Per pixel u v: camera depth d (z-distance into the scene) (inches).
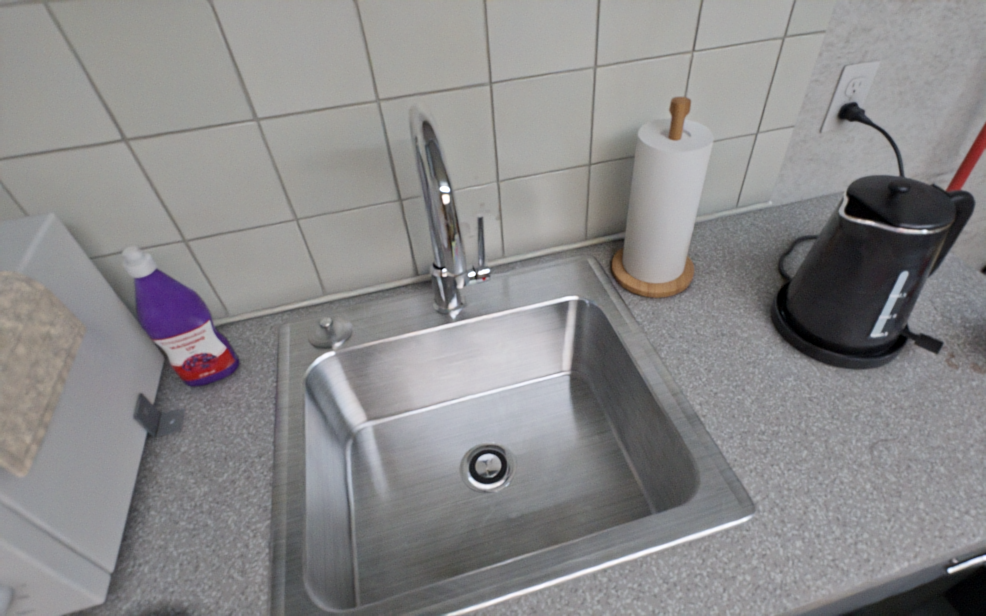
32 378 19.93
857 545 22.76
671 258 32.74
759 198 40.10
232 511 25.16
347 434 35.43
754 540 23.10
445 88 28.33
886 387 28.44
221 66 24.86
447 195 20.91
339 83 26.74
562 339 36.55
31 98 23.71
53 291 23.18
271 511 25.01
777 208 40.46
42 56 22.84
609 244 38.25
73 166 25.98
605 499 31.78
